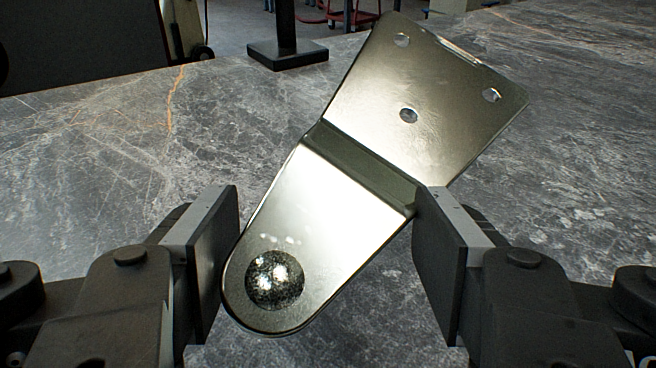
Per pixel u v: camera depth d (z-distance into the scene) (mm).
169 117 292
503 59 395
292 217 98
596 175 227
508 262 66
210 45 3147
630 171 230
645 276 61
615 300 62
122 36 1241
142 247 67
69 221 197
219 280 90
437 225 88
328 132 124
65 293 66
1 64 905
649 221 194
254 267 90
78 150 254
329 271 93
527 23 511
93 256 177
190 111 301
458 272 75
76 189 219
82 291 58
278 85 342
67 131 276
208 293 83
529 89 331
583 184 220
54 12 1037
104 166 238
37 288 62
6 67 900
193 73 368
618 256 175
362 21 3283
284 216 98
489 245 74
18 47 976
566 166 235
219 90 334
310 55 380
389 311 152
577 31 478
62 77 1093
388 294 159
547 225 192
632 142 257
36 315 61
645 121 282
